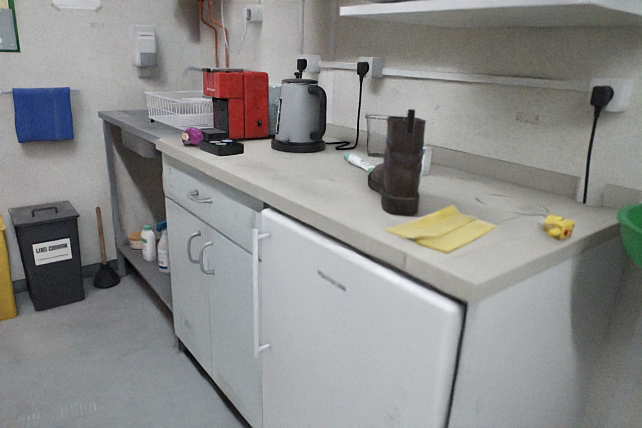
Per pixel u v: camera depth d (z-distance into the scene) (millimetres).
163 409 1643
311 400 1068
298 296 1037
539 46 1125
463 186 1173
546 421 1028
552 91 1119
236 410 1653
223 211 1343
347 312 903
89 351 1941
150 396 1702
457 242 808
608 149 1042
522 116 1191
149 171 2622
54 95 2166
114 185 2444
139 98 2480
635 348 1061
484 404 802
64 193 2386
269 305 1152
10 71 2102
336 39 1701
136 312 2245
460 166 1349
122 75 2397
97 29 2269
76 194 2422
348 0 1618
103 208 2525
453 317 711
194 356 1766
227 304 1432
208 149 1442
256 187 1125
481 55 1253
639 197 993
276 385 1195
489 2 766
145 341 2025
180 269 1724
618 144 1023
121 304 2310
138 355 1929
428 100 1419
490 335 741
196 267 1589
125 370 1835
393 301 794
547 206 1035
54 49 2183
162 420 1593
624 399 1098
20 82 2138
